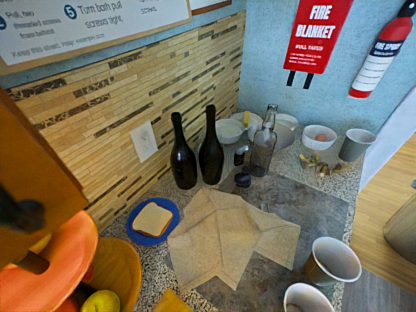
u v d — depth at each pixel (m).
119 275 0.503
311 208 0.640
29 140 0.107
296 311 0.448
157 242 0.566
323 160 0.796
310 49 0.752
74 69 0.393
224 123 0.941
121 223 0.636
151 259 0.551
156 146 0.666
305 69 0.798
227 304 0.469
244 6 0.822
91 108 0.445
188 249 0.557
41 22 0.302
